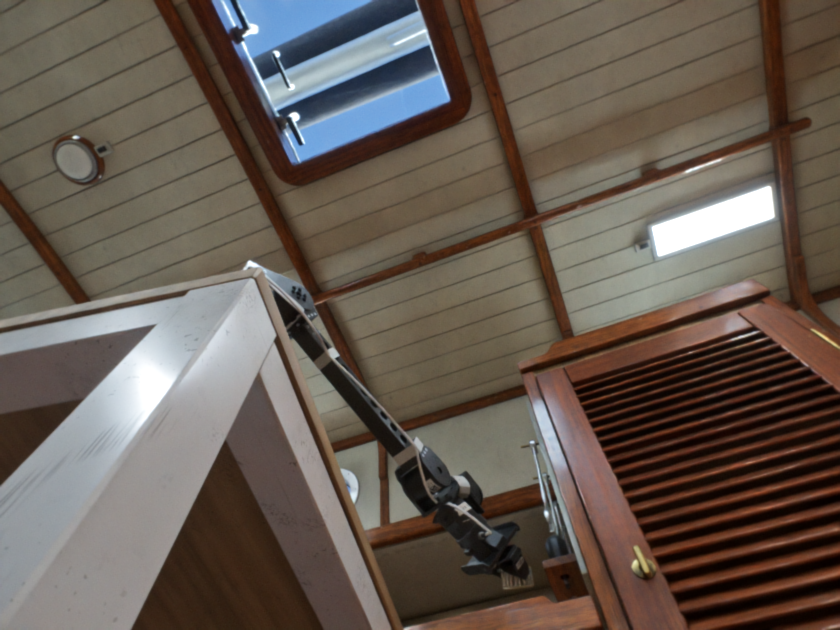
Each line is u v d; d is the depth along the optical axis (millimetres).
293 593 380
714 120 1363
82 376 246
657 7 1253
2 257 1544
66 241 1521
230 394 210
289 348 290
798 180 1423
